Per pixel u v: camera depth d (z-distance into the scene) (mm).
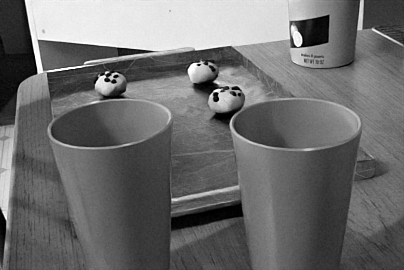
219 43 1683
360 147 546
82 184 336
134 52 3555
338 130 360
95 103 384
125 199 339
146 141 328
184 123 663
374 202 495
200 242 457
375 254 431
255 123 368
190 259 439
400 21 1777
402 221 467
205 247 451
